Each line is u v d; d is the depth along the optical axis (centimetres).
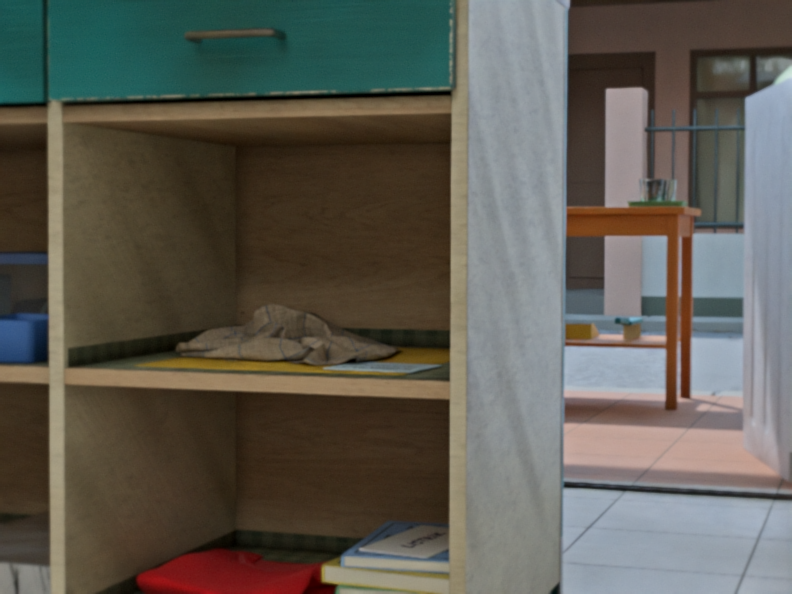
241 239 207.4
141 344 181.5
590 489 308.6
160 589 174.0
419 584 165.1
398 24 148.5
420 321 199.6
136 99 159.3
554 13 186.5
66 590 165.7
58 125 163.3
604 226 455.8
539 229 180.3
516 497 171.0
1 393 220.6
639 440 383.1
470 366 150.9
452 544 150.8
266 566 192.1
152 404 184.6
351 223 202.2
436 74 147.5
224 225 203.9
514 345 168.9
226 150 204.2
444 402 199.0
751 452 359.2
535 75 176.9
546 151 183.3
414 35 148.0
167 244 187.8
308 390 155.3
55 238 163.9
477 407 153.8
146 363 169.5
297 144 201.4
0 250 219.7
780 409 328.4
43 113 164.0
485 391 156.8
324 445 204.6
